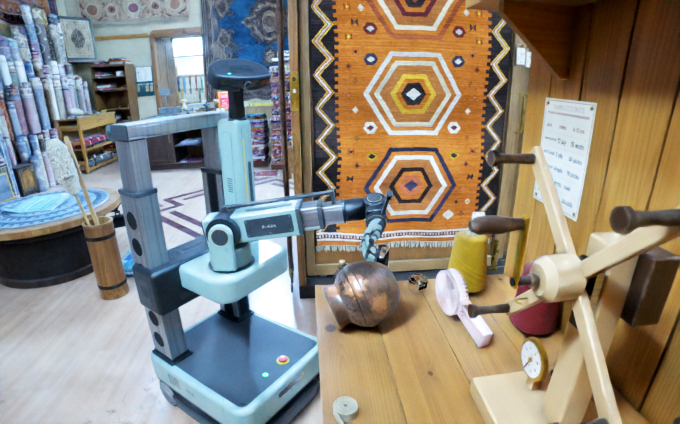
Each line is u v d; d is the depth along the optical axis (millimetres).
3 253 2279
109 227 2162
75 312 2108
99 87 7068
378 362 750
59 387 1546
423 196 2247
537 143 905
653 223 285
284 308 2219
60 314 2081
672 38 515
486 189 2270
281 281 2520
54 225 2220
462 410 625
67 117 5426
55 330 1935
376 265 830
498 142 2170
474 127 2124
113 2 6853
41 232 2176
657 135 552
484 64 2005
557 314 792
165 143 5626
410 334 835
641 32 566
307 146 2077
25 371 1629
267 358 1421
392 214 2267
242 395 1237
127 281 2483
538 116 890
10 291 2311
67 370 1649
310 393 1475
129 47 7229
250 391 1256
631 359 615
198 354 1429
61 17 6505
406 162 2163
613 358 659
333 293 821
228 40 7366
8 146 4371
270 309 2208
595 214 710
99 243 2129
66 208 2503
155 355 1412
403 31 1915
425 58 1975
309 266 2331
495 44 1972
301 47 1891
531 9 702
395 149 2132
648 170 574
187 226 3469
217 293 1200
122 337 1910
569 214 793
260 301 2288
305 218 1218
